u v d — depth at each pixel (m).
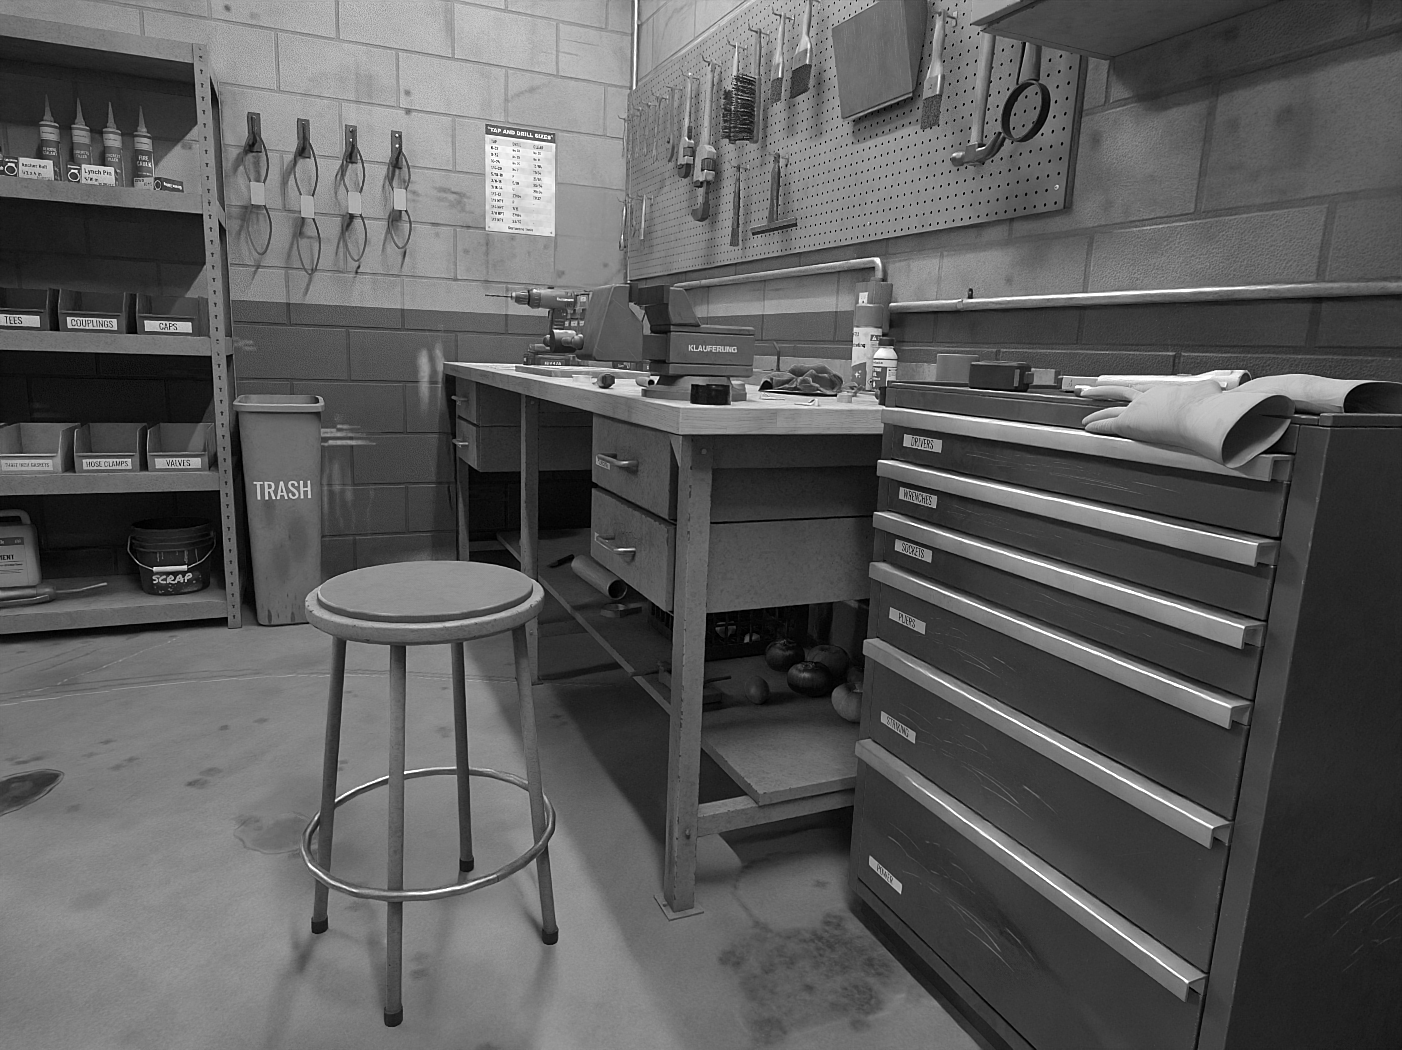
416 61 3.311
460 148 3.429
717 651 2.260
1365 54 1.158
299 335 3.323
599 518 1.836
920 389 1.338
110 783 1.944
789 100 2.447
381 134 3.309
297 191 3.233
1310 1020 0.988
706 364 1.534
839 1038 1.300
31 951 1.414
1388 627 0.906
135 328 2.896
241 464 3.324
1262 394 0.835
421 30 3.299
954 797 1.307
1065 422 1.087
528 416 2.455
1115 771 1.015
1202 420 0.857
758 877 1.691
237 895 1.575
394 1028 1.286
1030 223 1.695
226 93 3.090
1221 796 0.917
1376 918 1.005
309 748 2.146
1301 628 0.846
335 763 1.432
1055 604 1.110
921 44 1.911
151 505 3.230
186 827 1.784
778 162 2.448
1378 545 0.872
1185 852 0.957
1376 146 1.150
